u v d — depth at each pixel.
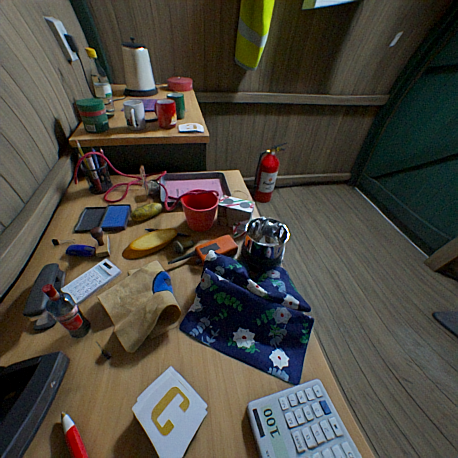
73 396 0.404
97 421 0.383
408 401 1.082
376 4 1.527
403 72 1.771
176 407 0.376
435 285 1.539
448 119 1.587
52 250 0.631
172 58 1.461
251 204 0.701
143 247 0.630
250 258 0.591
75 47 1.026
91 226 0.703
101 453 0.364
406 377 1.140
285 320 0.484
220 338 0.485
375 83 1.793
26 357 0.446
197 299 0.532
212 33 1.413
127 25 1.340
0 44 0.717
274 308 0.486
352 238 1.826
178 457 0.349
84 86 1.159
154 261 0.598
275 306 0.488
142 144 0.901
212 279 0.512
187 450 0.363
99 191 0.818
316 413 0.388
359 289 1.483
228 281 0.507
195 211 0.640
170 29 1.372
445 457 1.010
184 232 0.709
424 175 1.688
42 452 0.373
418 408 1.075
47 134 0.787
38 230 0.630
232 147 1.946
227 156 1.993
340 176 2.312
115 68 1.445
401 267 1.634
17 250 0.549
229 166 2.061
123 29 1.347
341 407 0.411
